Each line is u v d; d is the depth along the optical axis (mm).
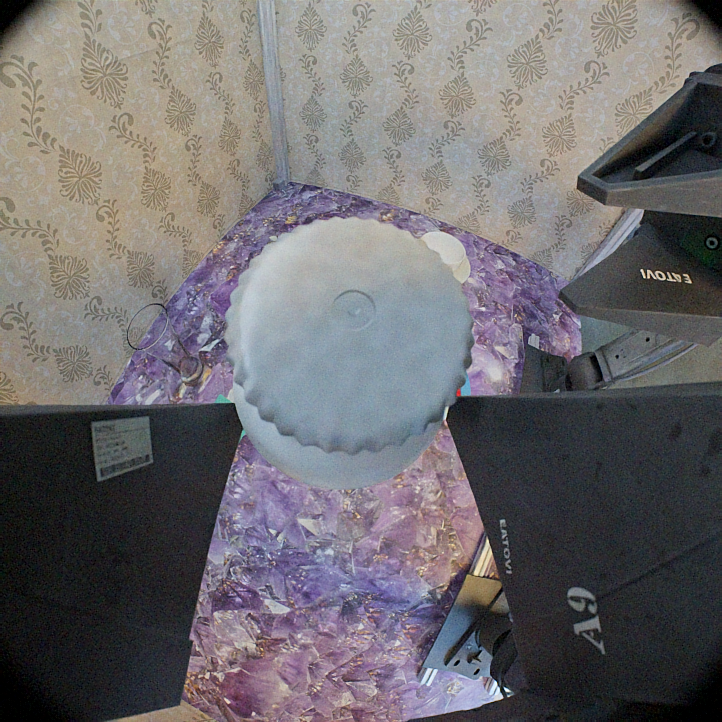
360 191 766
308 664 292
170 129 357
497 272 678
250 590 350
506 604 323
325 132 619
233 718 224
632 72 225
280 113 581
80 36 143
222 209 629
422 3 275
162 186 419
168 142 371
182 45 262
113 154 284
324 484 81
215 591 340
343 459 80
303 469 79
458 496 446
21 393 262
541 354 543
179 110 347
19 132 148
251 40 366
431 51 356
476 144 511
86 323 372
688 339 79
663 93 220
